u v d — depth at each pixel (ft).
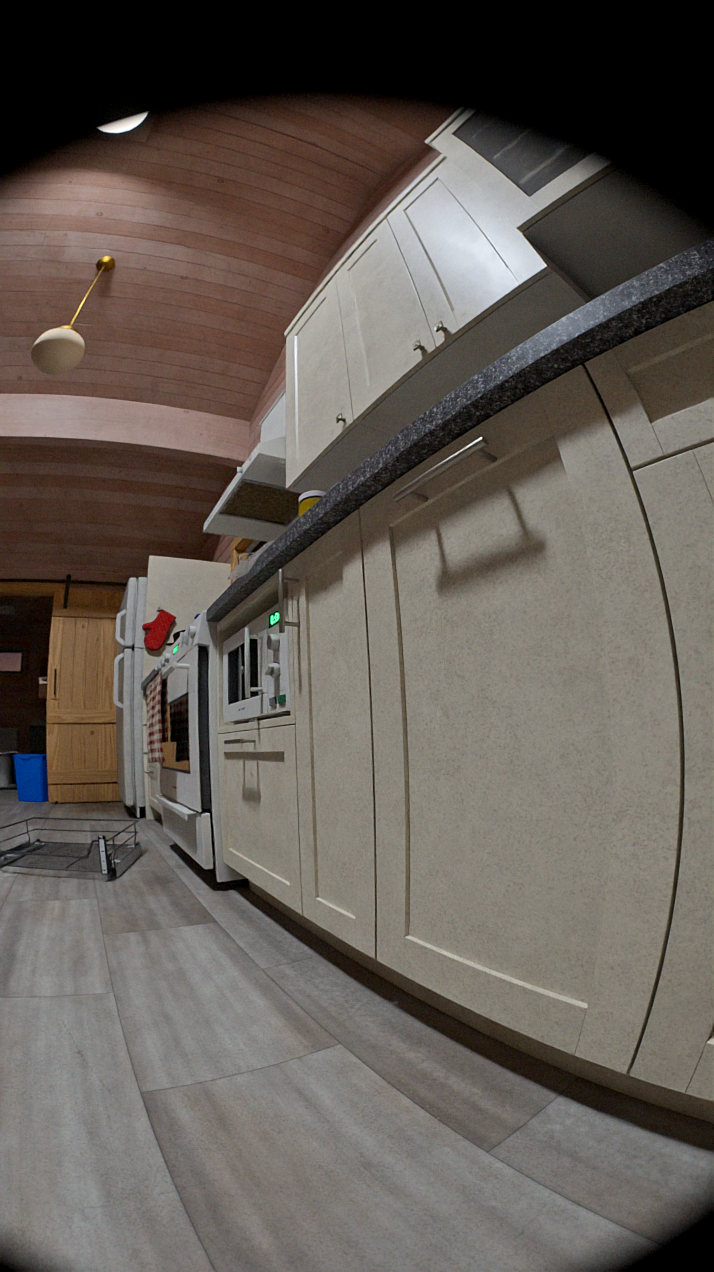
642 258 1.407
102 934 3.082
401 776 2.037
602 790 1.198
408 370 3.009
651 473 0.936
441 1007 2.046
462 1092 1.338
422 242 2.537
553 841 1.350
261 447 5.007
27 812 9.380
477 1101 1.260
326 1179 0.916
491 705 1.614
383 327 3.269
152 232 4.710
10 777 16.949
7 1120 0.920
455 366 2.882
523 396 1.312
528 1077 1.339
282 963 2.788
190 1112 1.256
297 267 6.355
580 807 1.267
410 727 2.025
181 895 4.253
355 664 2.367
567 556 1.285
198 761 4.429
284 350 8.238
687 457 0.815
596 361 0.980
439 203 2.175
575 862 1.264
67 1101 1.160
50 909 3.469
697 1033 0.724
